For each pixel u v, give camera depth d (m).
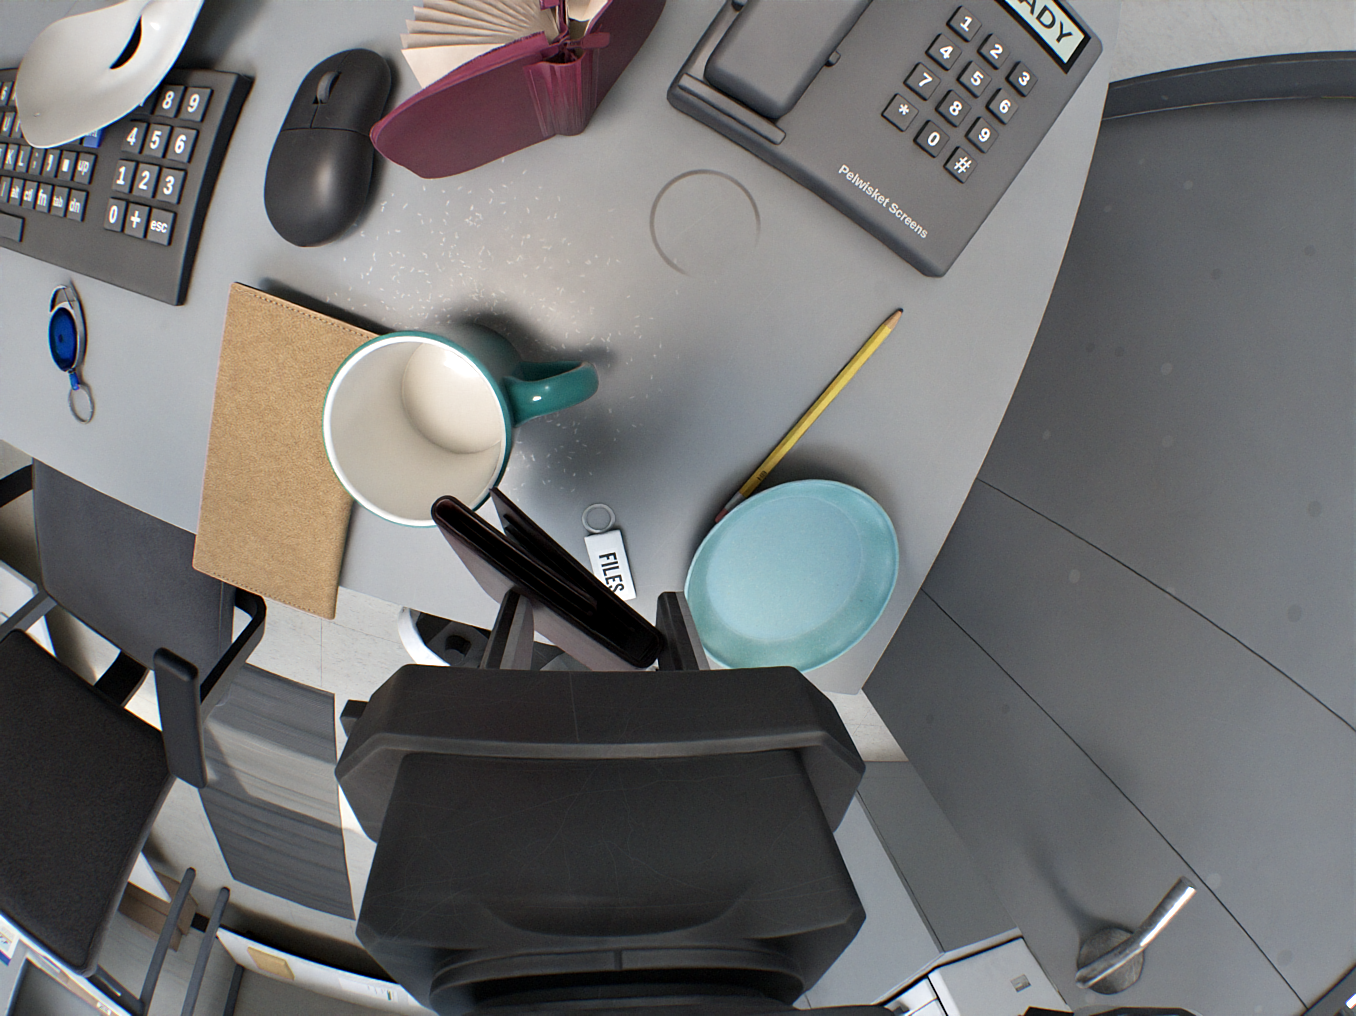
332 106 0.179
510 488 0.301
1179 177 0.388
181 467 0.247
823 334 0.306
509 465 0.296
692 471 0.320
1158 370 0.407
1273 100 0.250
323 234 0.208
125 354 0.212
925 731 0.562
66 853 0.236
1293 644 0.226
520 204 0.249
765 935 0.062
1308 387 0.250
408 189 0.232
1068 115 0.280
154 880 1.015
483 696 0.101
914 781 1.547
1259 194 0.291
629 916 0.062
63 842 0.243
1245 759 0.231
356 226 0.232
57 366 0.187
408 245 0.243
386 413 0.240
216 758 1.125
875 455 0.341
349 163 0.194
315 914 1.477
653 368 0.294
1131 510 0.409
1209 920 0.190
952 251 0.275
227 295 0.223
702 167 0.260
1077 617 0.433
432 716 0.093
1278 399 0.278
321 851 1.331
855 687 0.414
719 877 0.072
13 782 0.227
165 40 0.134
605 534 0.318
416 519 0.201
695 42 0.233
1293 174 0.247
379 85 0.190
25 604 0.580
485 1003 0.052
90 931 0.190
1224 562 0.305
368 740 0.086
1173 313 0.395
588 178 0.251
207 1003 1.008
